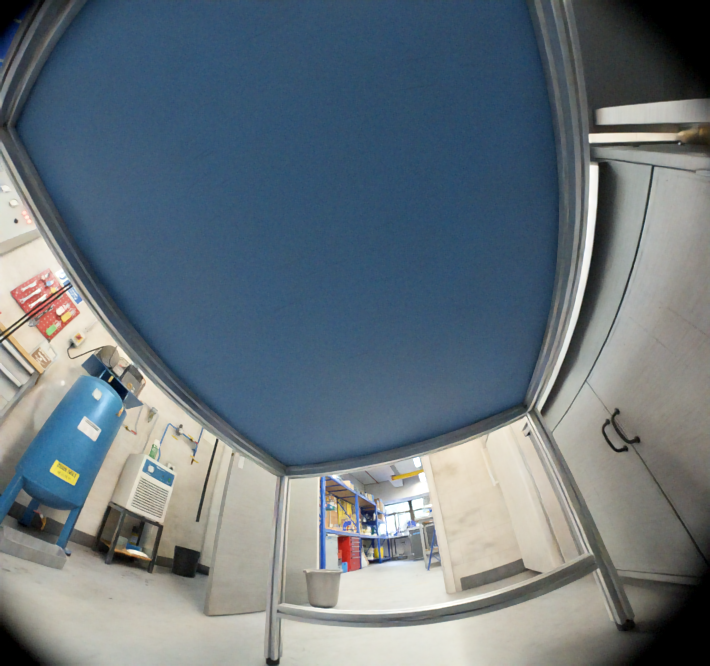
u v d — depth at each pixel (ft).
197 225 1.061
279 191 1.000
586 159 0.620
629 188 0.591
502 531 3.288
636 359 0.859
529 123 0.683
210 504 6.559
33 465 1.511
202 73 0.568
